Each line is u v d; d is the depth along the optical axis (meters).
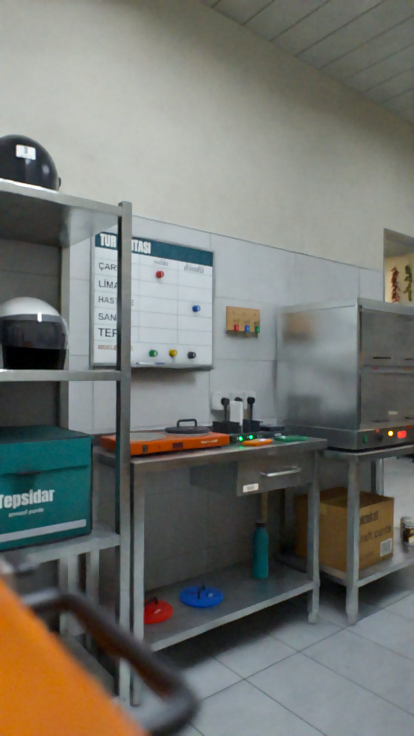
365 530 2.394
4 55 1.794
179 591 2.137
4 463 1.359
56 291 1.924
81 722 0.152
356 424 2.238
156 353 2.159
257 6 2.377
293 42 2.642
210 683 1.816
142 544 1.693
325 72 2.909
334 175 2.978
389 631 2.189
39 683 0.171
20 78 1.831
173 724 0.176
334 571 2.362
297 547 2.571
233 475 1.981
